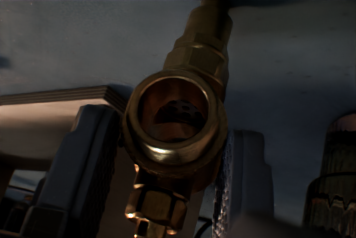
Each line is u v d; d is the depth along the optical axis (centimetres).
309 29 20.9
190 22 19.6
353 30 20.2
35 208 12.4
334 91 25.1
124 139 16.6
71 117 37.1
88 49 28.4
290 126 30.5
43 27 27.4
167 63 18.8
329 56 22.4
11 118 41.8
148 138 15.2
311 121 29.0
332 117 27.8
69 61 30.6
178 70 16.2
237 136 15.1
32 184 76.6
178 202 16.5
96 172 13.9
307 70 24.0
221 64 18.4
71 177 13.3
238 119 31.7
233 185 13.7
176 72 16.1
